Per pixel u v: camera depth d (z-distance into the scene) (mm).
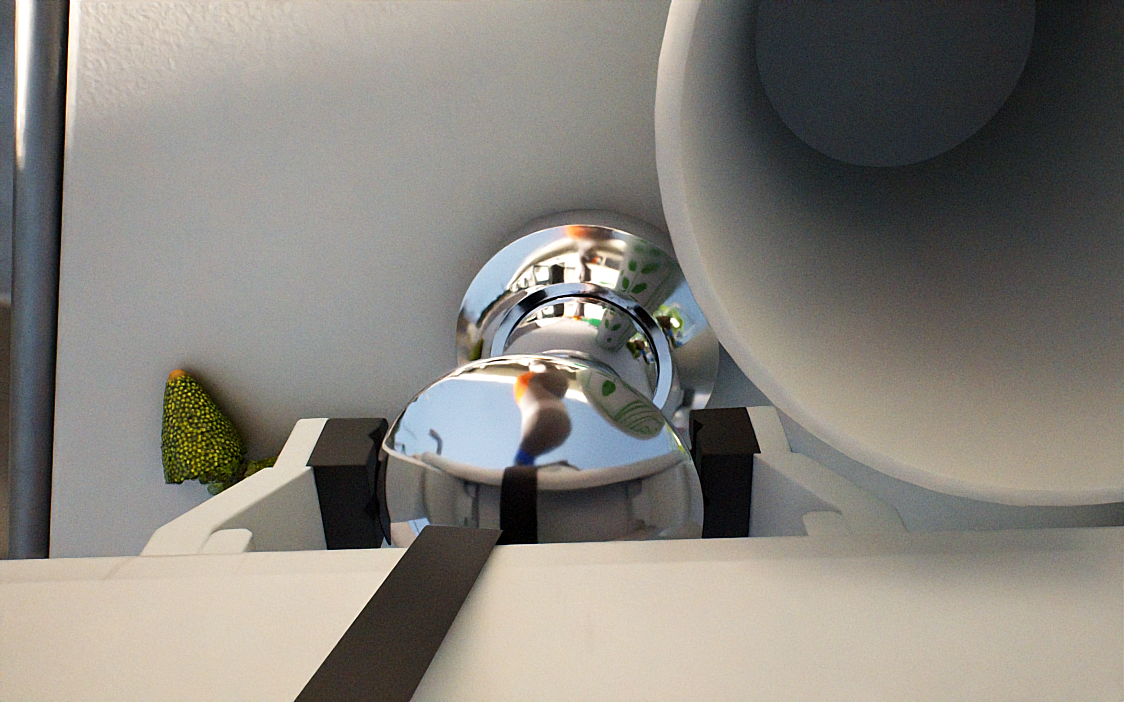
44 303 231
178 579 107
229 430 226
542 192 204
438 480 137
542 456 133
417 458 139
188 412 222
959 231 155
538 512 134
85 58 204
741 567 108
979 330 126
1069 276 131
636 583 106
